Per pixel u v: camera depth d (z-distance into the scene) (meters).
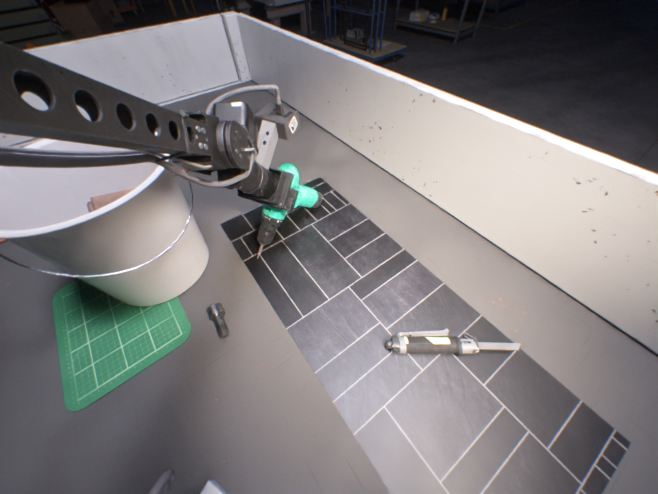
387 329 0.488
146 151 0.228
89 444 0.397
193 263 0.537
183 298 0.546
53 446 0.397
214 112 0.379
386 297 0.528
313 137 0.922
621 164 0.372
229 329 0.500
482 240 0.610
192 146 0.249
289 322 0.503
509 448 0.374
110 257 0.393
